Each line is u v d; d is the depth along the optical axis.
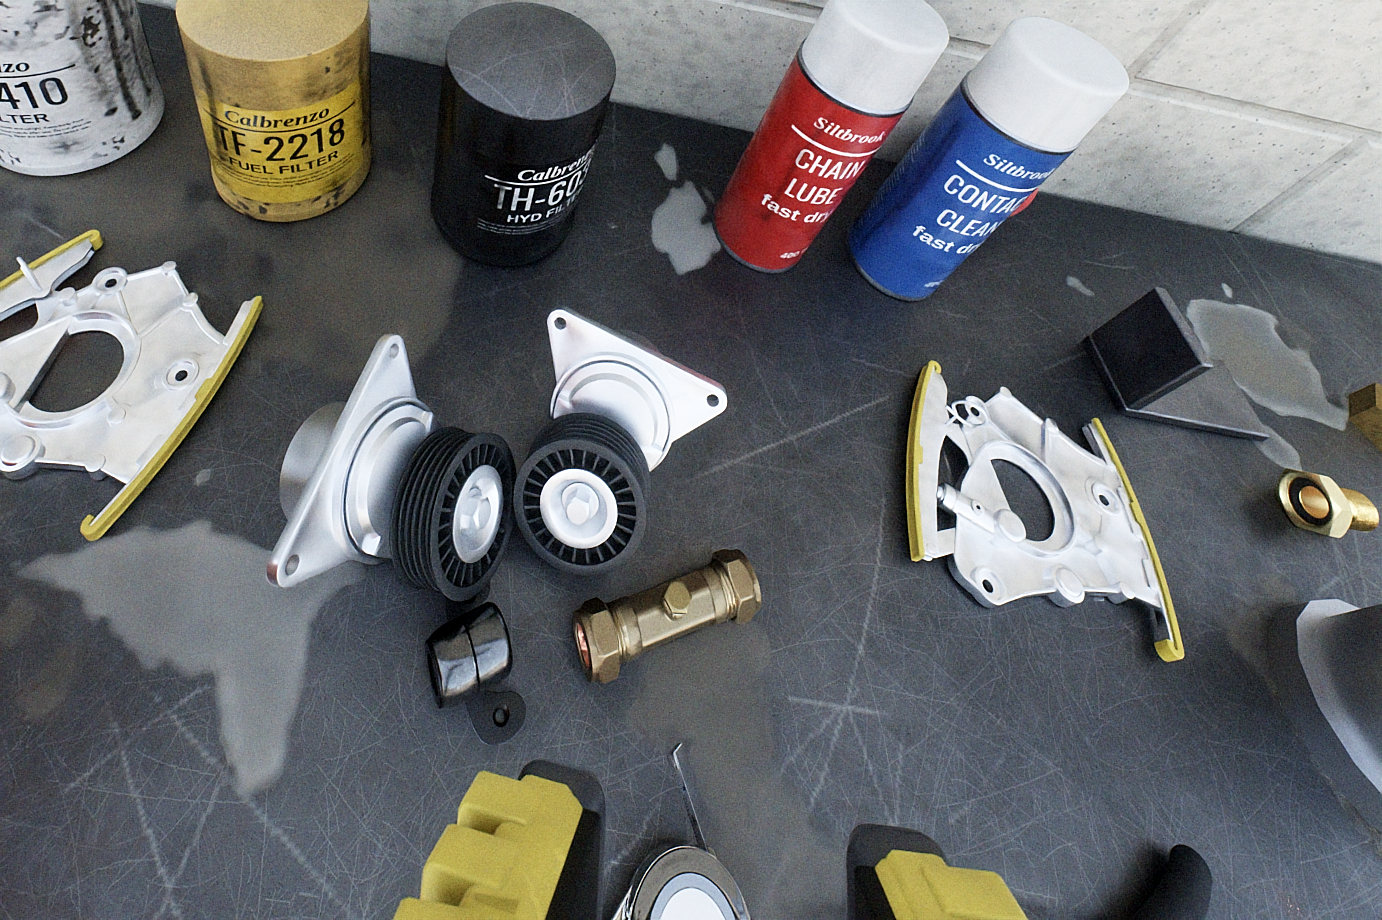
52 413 0.315
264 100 0.345
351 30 0.356
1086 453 0.396
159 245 0.388
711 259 0.457
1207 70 0.489
